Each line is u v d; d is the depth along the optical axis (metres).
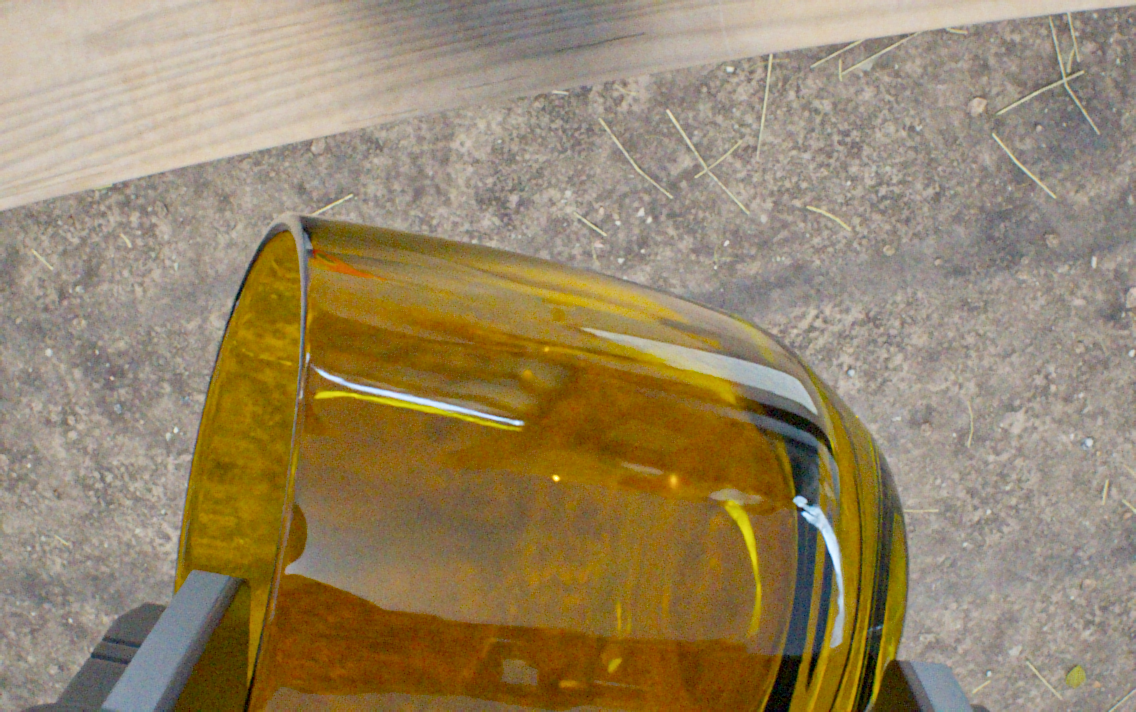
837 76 1.252
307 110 0.456
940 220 1.314
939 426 1.407
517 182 1.288
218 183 1.279
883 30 0.449
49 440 1.388
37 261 1.306
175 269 1.314
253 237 1.303
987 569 1.485
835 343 1.365
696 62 0.453
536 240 1.313
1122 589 1.506
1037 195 1.304
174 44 0.444
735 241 1.318
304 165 1.276
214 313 1.335
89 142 0.457
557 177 1.286
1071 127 1.276
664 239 1.315
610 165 1.284
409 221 1.301
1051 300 1.351
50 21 0.438
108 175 0.463
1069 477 1.437
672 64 0.453
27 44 0.441
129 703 0.115
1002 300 1.349
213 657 0.133
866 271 1.335
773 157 1.283
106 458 1.398
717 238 1.316
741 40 0.450
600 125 1.268
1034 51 1.243
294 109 0.456
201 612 0.136
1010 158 1.288
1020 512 1.453
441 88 0.454
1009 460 1.426
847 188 1.298
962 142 1.281
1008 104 1.265
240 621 0.146
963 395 1.392
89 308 1.329
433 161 1.278
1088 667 1.551
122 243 1.301
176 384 1.366
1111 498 1.452
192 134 0.458
